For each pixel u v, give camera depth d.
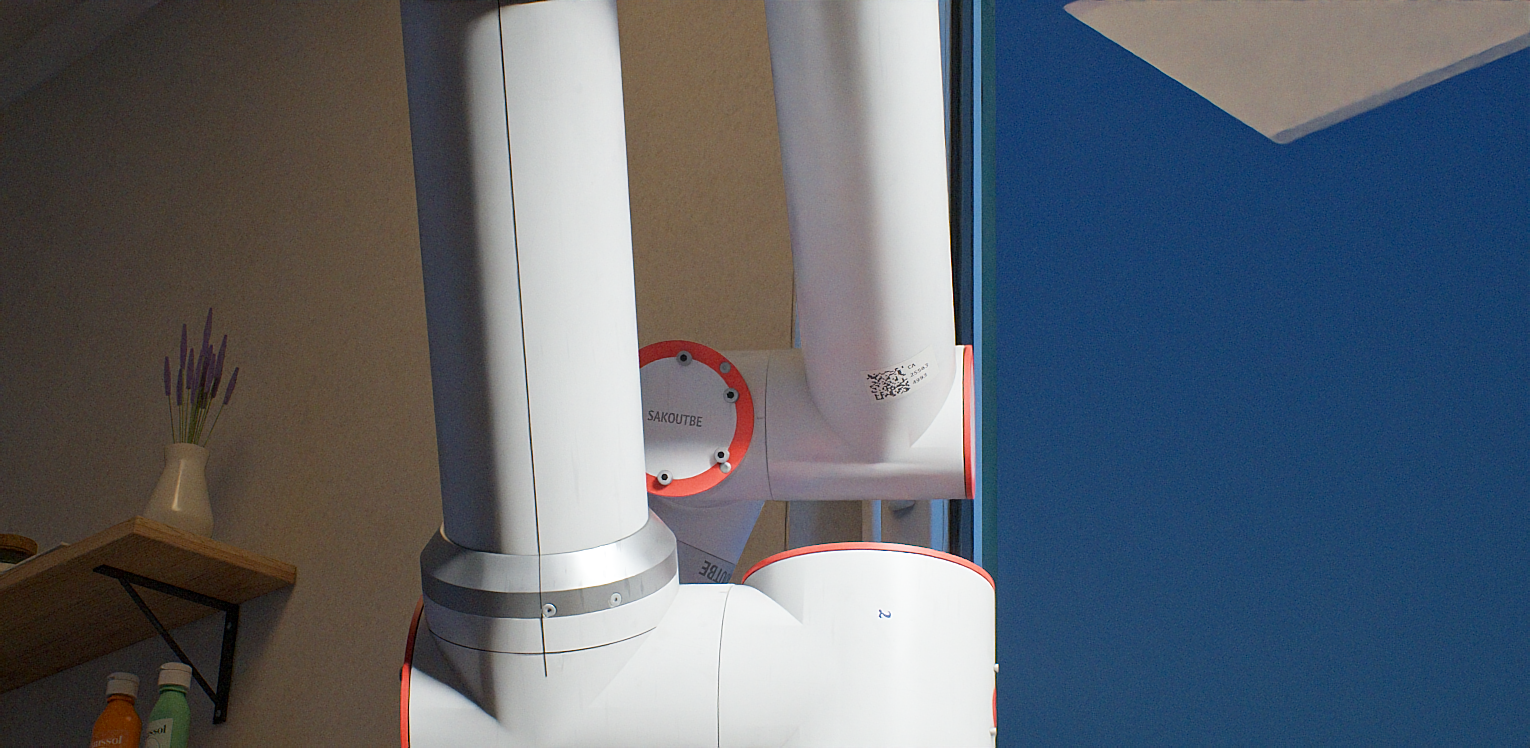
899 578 1.147
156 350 3.320
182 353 2.992
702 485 1.304
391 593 2.768
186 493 2.905
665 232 2.615
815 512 2.376
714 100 2.624
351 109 3.150
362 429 2.909
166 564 2.860
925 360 1.267
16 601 2.990
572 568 1.125
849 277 1.220
